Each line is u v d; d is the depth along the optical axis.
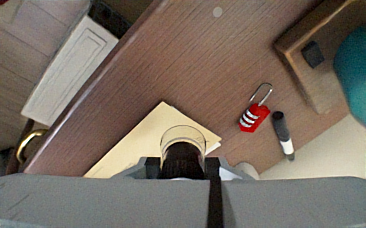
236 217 0.074
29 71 0.949
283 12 0.171
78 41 0.624
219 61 0.191
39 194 0.086
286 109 0.260
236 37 0.178
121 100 0.198
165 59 0.179
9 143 1.212
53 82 0.695
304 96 0.241
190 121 0.228
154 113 0.209
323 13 0.162
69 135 0.213
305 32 0.167
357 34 0.162
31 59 0.914
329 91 0.220
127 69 0.177
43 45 0.887
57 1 0.785
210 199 0.075
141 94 0.198
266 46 0.191
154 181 0.099
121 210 0.078
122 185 0.095
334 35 0.170
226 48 0.184
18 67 0.922
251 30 0.177
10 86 0.973
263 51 0.194
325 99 0.228
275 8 0.167
